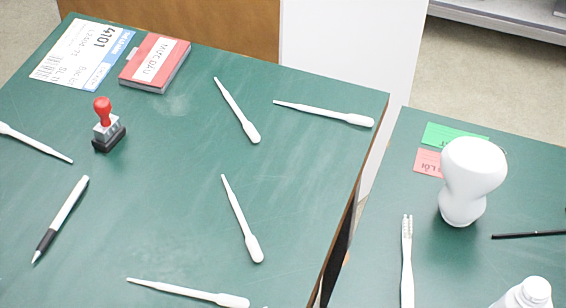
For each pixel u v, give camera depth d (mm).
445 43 2493
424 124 1136
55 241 951
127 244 951
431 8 2389
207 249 949
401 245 986
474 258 976
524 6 2356
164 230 967
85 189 1009
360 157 1060
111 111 1108
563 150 1108
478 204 968
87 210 985
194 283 916
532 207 1035
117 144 1064
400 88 1832
